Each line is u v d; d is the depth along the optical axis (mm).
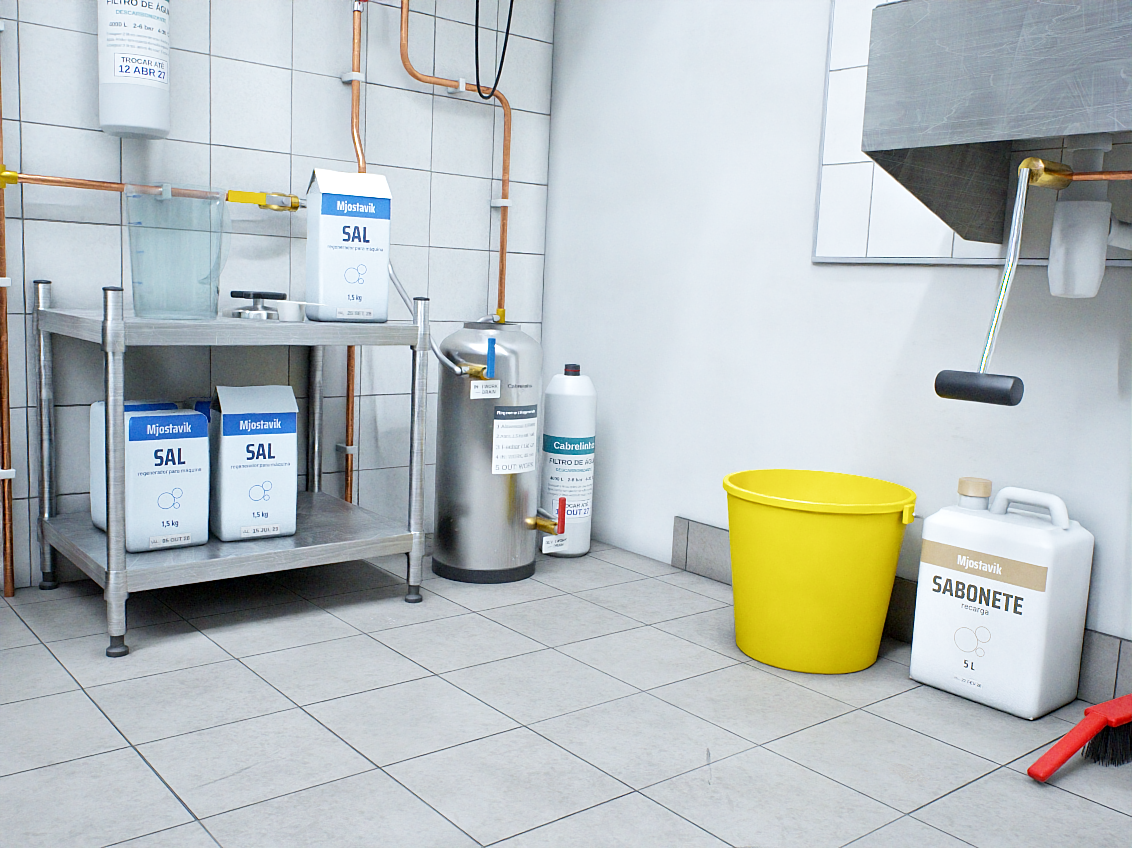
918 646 1474
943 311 1584
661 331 2051
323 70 1939
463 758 1182
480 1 2132
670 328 2032
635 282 2101
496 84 2116
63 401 1728
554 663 1492
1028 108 1105
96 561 1474
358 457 2091
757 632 1526
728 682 1450
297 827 1018
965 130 1161
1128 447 1387
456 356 1836
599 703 1356
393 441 2137
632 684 1426
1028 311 1483
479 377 1779
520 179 2253
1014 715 1379
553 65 2266
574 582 1906
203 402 1710
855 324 1706
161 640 1513
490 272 2235
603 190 2162
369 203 1659
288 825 1021
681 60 1975
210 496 1644
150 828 1004
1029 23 1100
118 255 1753
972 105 1153
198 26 1787
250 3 1838
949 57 1171
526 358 1847
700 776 1164
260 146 1882
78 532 1627
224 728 1231
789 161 1792
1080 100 1063
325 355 2017
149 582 1457
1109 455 1407
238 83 1843
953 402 1579
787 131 1792
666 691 1407
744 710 1355
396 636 1575
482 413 1832
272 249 1922
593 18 2159
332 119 1963
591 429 2060
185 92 1788
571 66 2220
